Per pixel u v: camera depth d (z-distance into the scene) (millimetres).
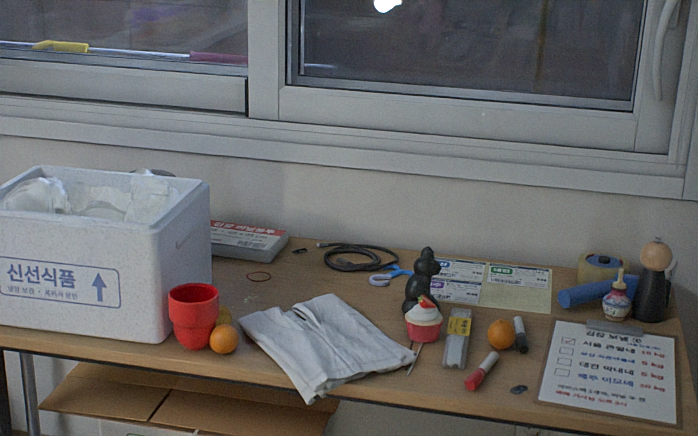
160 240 1609
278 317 1722
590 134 1967
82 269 1639
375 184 2095
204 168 2177
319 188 2128
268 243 2039
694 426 1468
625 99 2048
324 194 2130
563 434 2196
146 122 2171
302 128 2089
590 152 1963
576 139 1977
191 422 1828
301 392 1552
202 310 1605
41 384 2497
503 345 1663
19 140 2263
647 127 1936
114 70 2222
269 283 1918
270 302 1837
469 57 2179
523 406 1509
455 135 2034
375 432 2311
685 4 1841
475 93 2104
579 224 2020
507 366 1628
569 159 1978
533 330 1756
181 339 1634
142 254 1605
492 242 2078
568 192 2002
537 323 1783
